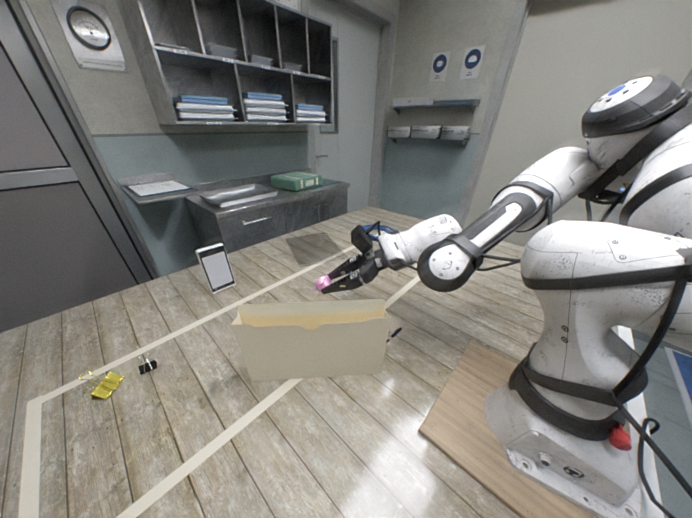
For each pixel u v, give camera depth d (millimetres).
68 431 424
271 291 797
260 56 1151
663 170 280
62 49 877
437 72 2007
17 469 374
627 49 1390
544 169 455
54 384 501
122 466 382
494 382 506
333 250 1063
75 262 1214
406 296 781
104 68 968
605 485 323
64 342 600
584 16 1448
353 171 2526
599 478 323
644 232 242
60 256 1165
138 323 662
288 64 1277
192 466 385
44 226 1089
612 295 243
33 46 878
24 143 966
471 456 391
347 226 1318
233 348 592
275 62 1237
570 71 1577
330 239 1165
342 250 1064
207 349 588
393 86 2301
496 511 342
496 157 2053
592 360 278
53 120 988
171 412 457
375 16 1889
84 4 872
